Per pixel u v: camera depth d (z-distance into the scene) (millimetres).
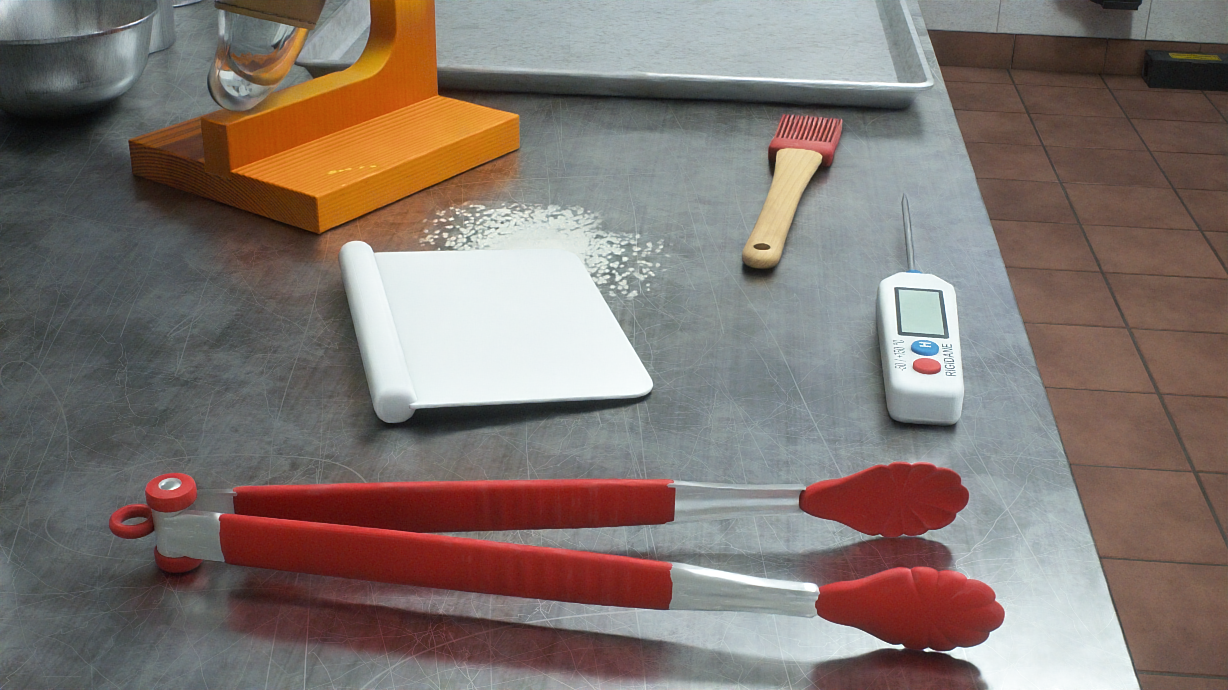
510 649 466
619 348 641
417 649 465
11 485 543
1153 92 4059
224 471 554
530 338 642
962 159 869
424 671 455
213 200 792
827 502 515
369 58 854
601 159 858
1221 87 4076
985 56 4212
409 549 477
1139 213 3268
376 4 850
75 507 531
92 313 670
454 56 1029
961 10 4166
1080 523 533
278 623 475
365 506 503
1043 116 3854
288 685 448
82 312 670
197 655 460
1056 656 467
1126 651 469
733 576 465
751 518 533
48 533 516
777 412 601
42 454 562
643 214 785
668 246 748
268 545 484
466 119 853
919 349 608
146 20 892
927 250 749
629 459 567
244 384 614
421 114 860
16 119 904
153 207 782
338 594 489
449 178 827
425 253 715
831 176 840
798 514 517
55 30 962
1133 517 2197
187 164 793
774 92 945
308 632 471
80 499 536
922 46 1080
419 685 450
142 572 497
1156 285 2931
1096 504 2226
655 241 753
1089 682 456
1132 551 2119
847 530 527
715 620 480
